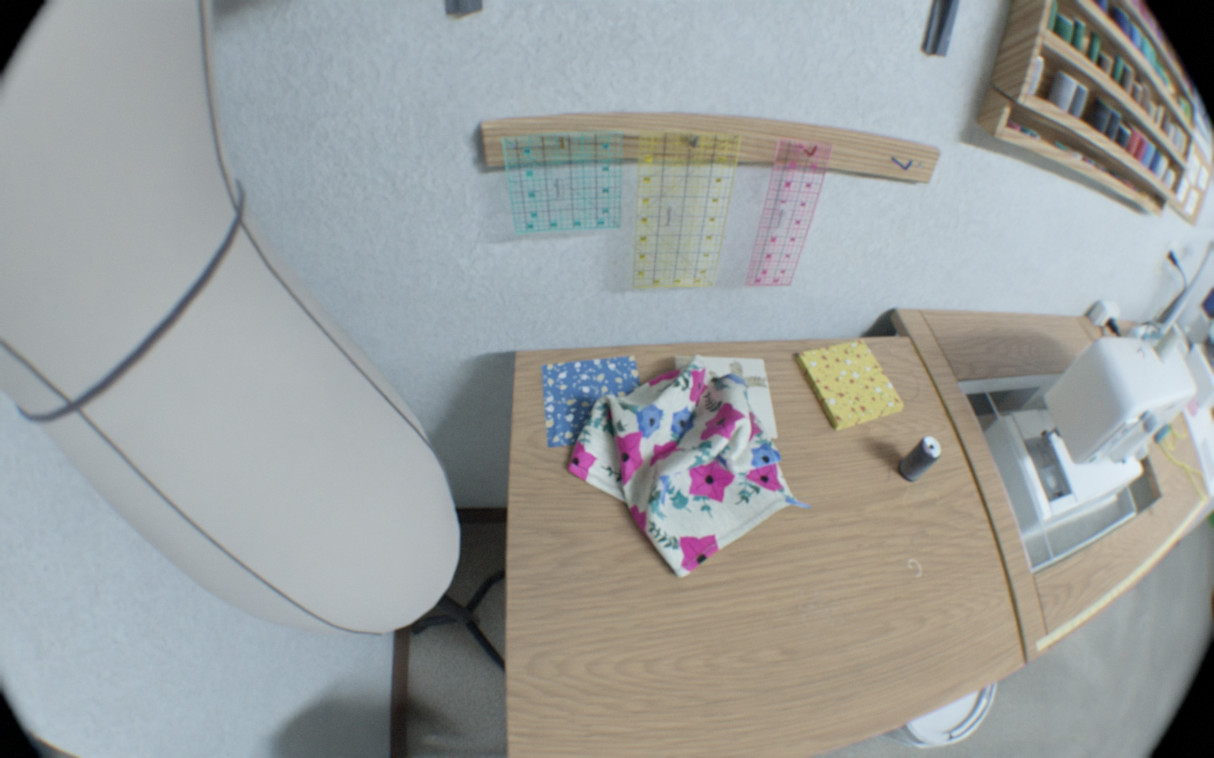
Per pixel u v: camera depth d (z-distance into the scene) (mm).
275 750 451
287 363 205
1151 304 630
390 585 286
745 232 554
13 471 168
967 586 394
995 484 464
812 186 498
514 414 546
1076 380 381
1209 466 386
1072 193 447
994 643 348
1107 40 218
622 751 334
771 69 386
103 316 108
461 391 784
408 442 312
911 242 559
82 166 73
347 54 345
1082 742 594
